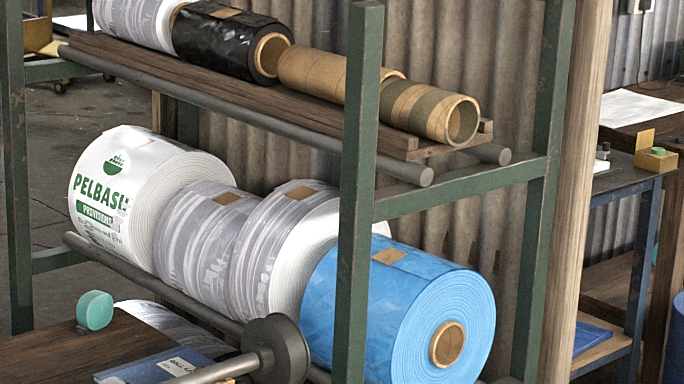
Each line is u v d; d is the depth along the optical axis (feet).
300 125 7.293
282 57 7.774
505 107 7.879
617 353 11.970
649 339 12.915
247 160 9.959
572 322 7.870
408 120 6.882
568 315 7.819
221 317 8.289
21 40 8.824
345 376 6.630
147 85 8.384
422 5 8.211
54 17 30.741
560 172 7.585
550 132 7.302
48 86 24.097
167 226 8.526
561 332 7.829
